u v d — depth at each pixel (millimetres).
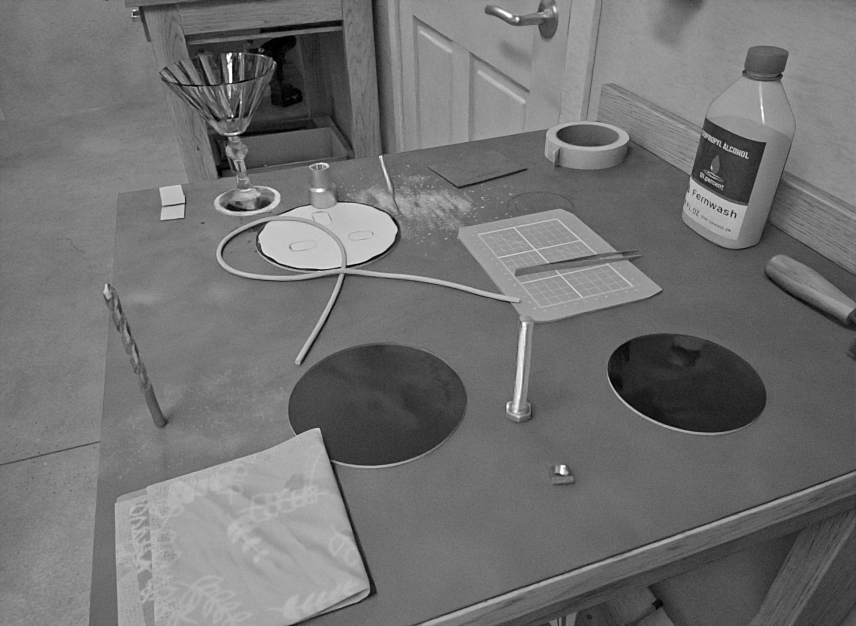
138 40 3543
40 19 3339
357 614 345
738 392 475
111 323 560
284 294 591
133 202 748
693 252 634
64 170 2960
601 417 457
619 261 618
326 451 424
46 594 1279
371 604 349
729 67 724
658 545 380
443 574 362
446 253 644
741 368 496
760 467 418
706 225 644
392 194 743
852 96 593
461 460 427
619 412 460
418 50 1735
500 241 655
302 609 339
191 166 2017
